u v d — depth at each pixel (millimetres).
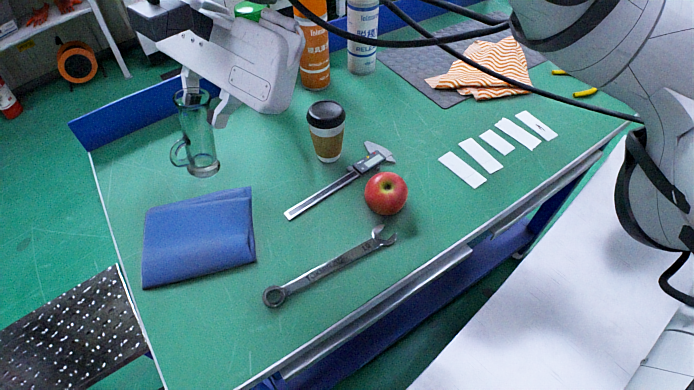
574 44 248
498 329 663
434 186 632
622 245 763
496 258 1246
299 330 488
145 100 696
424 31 394
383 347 1076
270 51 325
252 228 584
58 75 2313
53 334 793
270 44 324
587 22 225
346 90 794
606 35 233
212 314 501
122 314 827
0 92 1924
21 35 1728
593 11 218
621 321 662
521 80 769
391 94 785
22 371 737
